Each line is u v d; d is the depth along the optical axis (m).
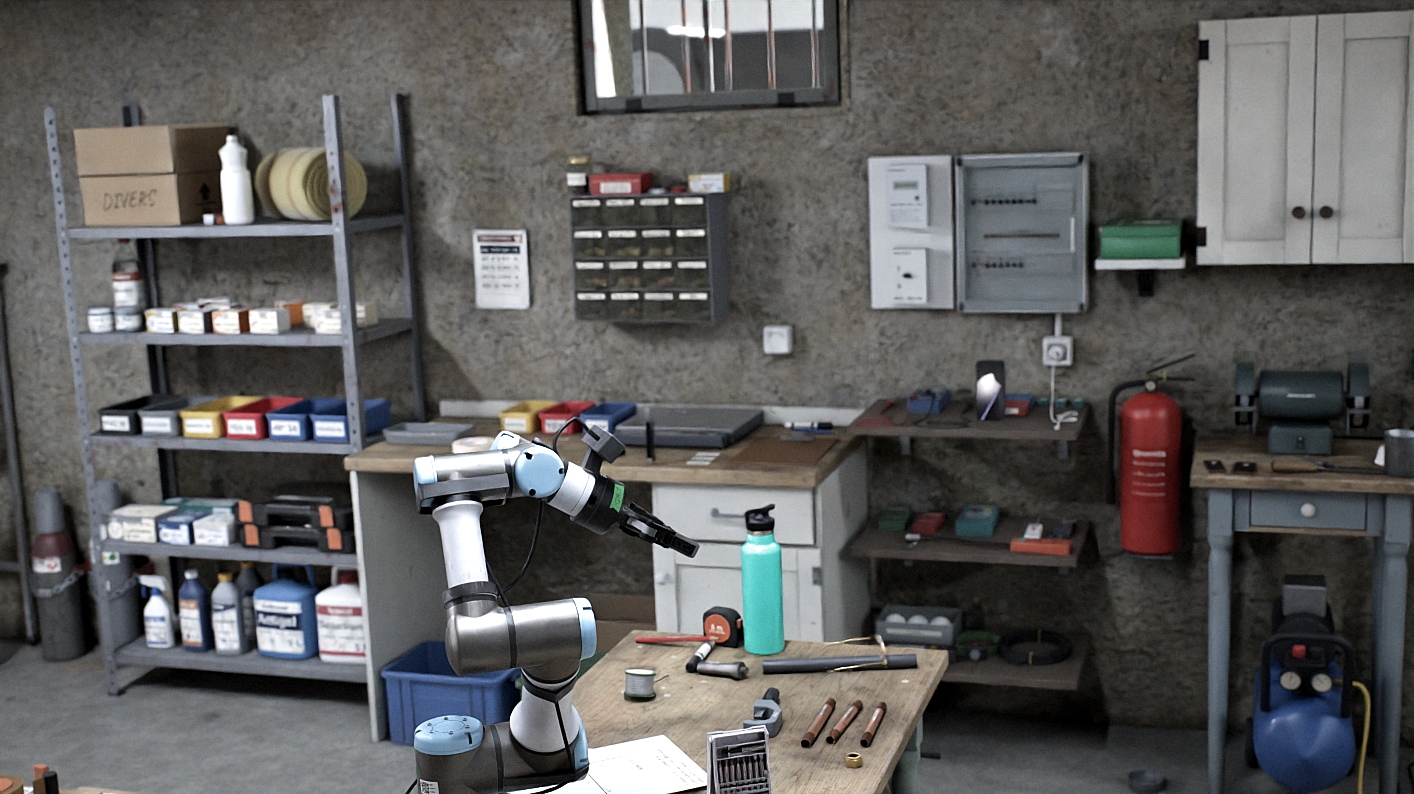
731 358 4.823
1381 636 4.298
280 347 5.296
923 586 4.770
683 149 4.750
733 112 4.684
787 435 4.635
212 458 5.451
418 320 5.124
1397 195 3.968
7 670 5.526
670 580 4.378
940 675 2.906
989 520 4.453
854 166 4.611
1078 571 4.623
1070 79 4.387
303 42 5.071
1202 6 4.253
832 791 2.404
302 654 5.073
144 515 5.132
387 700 4.807
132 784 4.542
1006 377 4.583
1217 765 4.142
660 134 4.764
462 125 4.952
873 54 4.538
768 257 4.737
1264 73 4.010
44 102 5.396
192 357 5.400
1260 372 4.200
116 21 5.261
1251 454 4.173
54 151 4.937
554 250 4.940
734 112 4.683
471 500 2.040
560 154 4.878
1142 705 4.627
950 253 4.542
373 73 5.014
